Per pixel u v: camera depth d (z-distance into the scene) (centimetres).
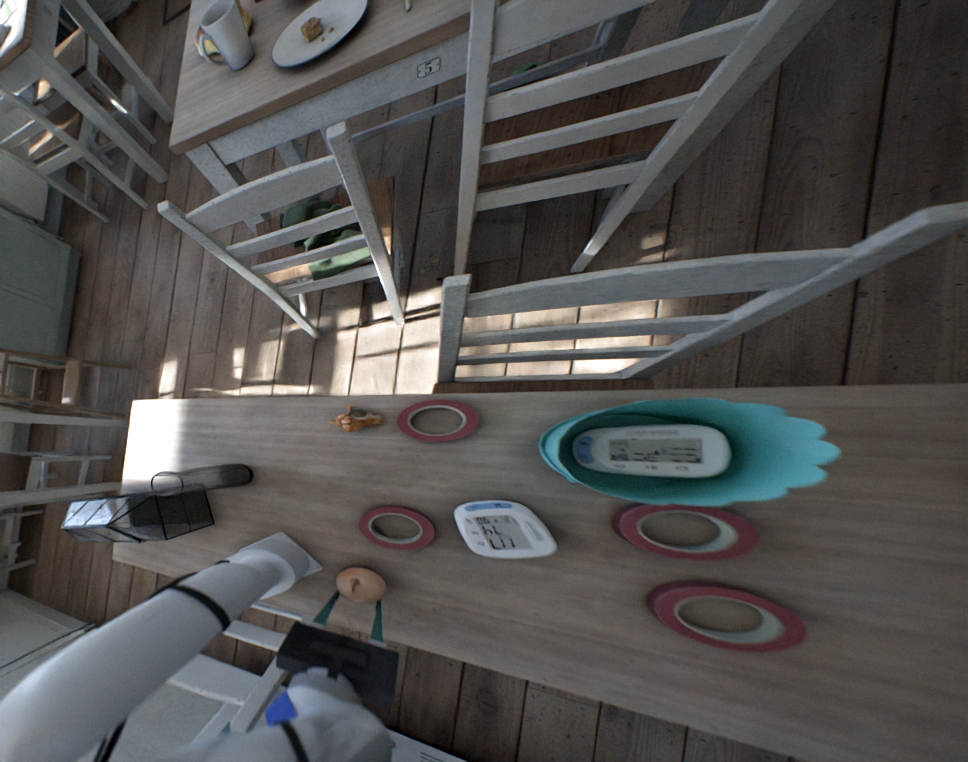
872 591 34.8
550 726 102.4
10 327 190.0
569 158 72.4
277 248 103.3
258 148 85.9
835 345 83.2
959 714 32.2
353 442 59.6
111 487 184.3
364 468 58.5
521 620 47.5
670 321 45.3
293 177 57.0
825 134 86.0
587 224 106.2
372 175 138.2
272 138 82.8
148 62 204.9
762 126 90.9
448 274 123.1
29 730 19.0
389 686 35.6
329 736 26.2
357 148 141.8
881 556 34.7
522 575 47.7
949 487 33.2
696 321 44.3
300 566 57.7
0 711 20.7
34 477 161.2
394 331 130.4
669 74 66.1
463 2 56.2
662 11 101.5
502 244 116.1
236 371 161.8
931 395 34.0
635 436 40.0
